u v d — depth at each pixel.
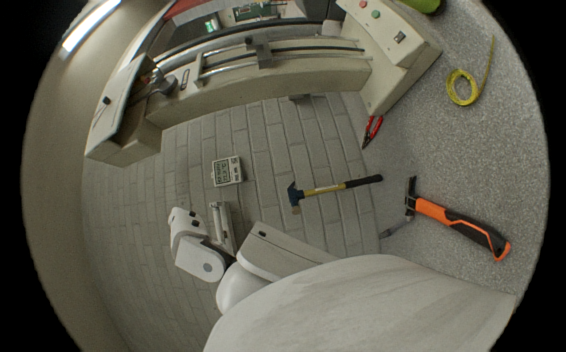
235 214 0.603
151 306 0.514
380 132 0.466
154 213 0.602
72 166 0.515
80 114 0.540
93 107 0.709
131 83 0.239
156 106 0.313
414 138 0.318
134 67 0.248
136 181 0.627
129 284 0.529
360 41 0.315
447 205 0.235
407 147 0.354
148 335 0.460
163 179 0.627
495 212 0.101
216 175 0.604
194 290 0.547
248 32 0.634
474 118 0.129
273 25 0.669
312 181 0.621
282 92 0.392
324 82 0.371
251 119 0.665
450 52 0.117
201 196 0.614
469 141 0.156
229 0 1.066
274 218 0.600
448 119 0.196
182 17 1.057
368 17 0.203
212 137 0.654
